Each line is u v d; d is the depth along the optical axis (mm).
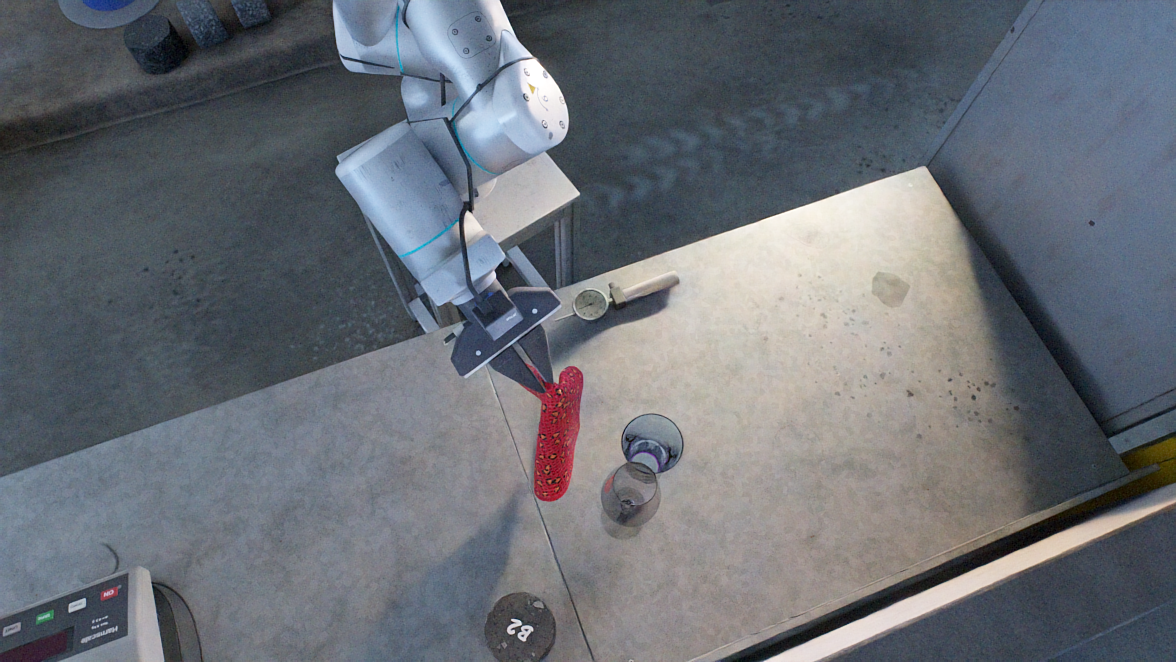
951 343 1310
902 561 1168
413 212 838
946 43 2700
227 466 1209
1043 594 824
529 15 2721
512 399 1259
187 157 2465
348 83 2591
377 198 831
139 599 1064
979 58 2676
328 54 2596
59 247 2331
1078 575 833
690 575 1155
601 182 2452
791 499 1202
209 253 2331
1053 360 1301
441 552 1163
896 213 1409
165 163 2455
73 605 1062
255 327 2239
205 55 2495
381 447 1224
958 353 1303
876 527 1187
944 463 1228
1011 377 1287
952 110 2586
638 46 2673
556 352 1292
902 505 1201
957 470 1224
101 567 1147
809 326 1318
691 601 1141
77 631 1040
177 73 2473
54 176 2429
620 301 1302
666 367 1285
